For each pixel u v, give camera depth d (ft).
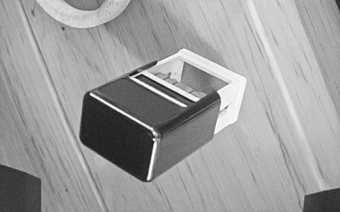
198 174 0.970
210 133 0.832
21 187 0.342
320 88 0.931
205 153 0.953
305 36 0.943
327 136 0.906
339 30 1.284
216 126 0.859
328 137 0.908
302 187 0.874
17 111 1.183
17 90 1.168
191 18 0.913
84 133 0.773
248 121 0.899
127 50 0.991
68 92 1.088
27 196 0.354
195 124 0.782
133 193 1.058
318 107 0.911
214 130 0.840
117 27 0.992
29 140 1.183
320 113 0.910
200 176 0.969
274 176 0.895
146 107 0.756
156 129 0.718
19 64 1.147
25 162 1.209
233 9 0.872
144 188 1.041
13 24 1.131
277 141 0.880
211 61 0.910
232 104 0.880
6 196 0.320
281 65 0.868
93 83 1.049
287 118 0.863
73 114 1.094
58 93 1.103
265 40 0.859
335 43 1.238
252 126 0.897
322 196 0.360
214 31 0.896
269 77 0.865
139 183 1.045
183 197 0.998
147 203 1.046
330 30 1.238
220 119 0.862
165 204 1.024
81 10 1.027
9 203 0.324
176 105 0.772
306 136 0.863
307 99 0.894
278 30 0.889
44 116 1.140
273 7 0.897
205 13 0.898
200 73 0.925
